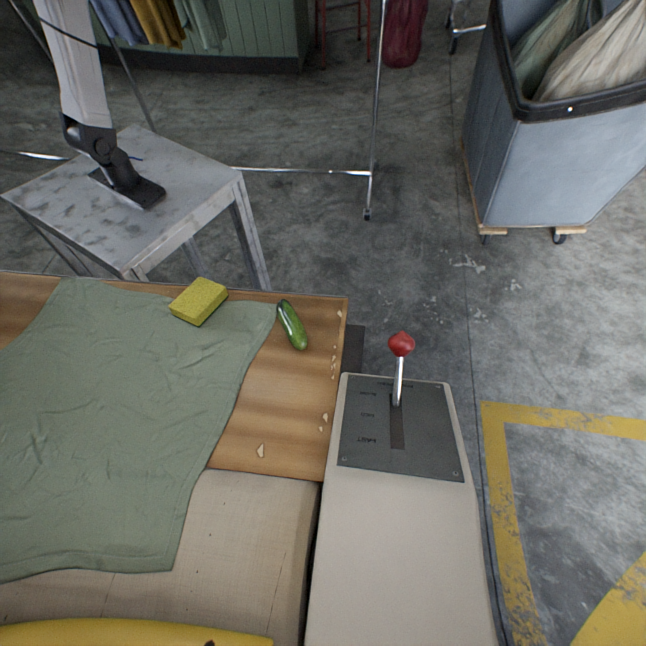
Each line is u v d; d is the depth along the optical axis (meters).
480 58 1.855
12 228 2.215
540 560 1.223
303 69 3.028
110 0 1.557
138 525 0.445
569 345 1.605
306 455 0.514
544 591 1.188
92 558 0.436
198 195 0.884
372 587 0.354
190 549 0.429
